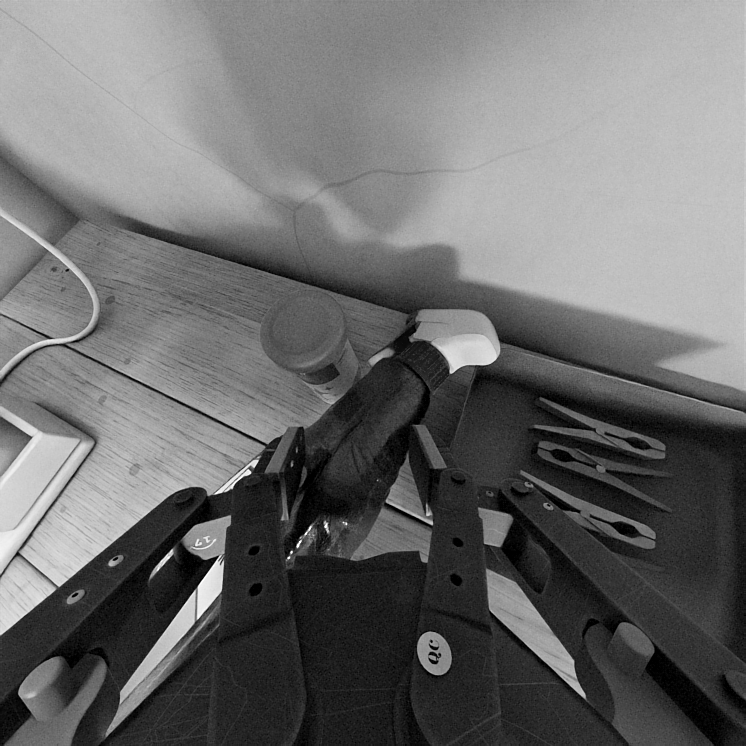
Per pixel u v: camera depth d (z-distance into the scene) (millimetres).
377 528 179
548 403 180
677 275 137
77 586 56
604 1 79
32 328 287
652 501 154
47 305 293
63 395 249
